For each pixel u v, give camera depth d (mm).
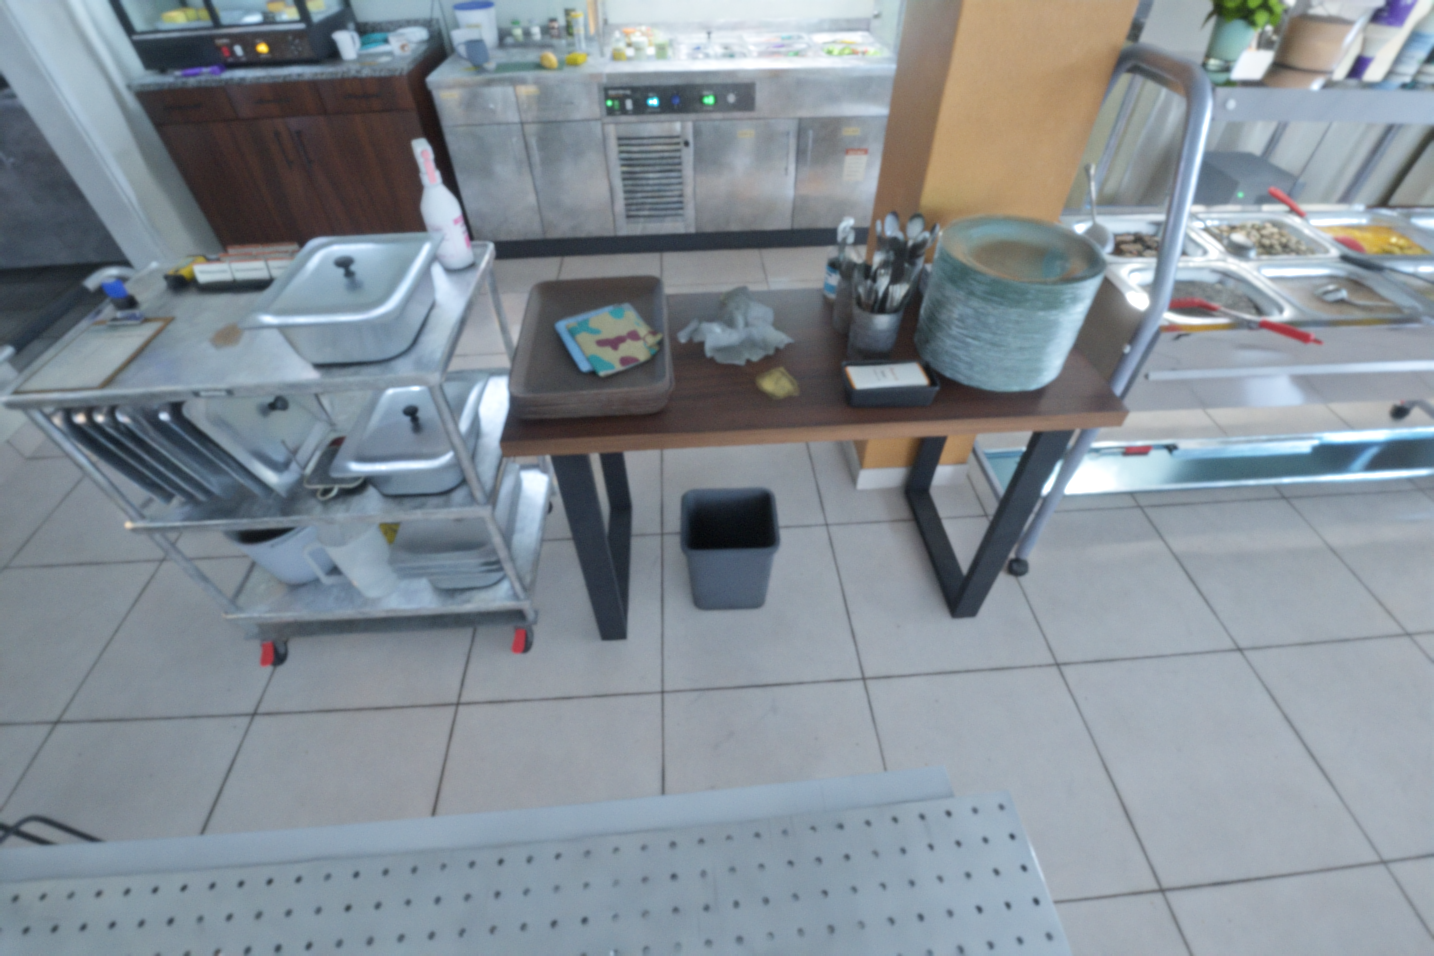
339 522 1274
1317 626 1682
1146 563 1842
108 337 1140
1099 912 1233
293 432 1350
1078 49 1193
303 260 1135
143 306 1196
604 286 1410
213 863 532
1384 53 2429
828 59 2715
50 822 581
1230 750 1453
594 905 509
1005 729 1501
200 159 2777
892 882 519
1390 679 1567
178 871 527
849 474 2116
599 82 2623
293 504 1300
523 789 1417
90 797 1397
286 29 2548
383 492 1302
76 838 1335
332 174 2871
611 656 1651
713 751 1475
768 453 2193
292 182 2882
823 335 1366
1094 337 1468
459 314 1160
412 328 1104
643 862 531
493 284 1417
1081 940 1201
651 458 2181
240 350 1109
